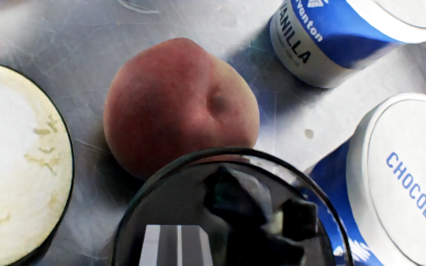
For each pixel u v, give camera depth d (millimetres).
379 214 214
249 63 351
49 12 308
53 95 290
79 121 291
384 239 210
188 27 343
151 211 162
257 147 329
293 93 355
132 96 238
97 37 315
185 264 89
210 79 248
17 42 293
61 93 293
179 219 165
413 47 428
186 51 246
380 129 232
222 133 241
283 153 335
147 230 108
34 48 296
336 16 293
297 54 342
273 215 178
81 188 277
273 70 356
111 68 311
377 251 217
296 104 353
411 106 246
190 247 98
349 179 226
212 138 239
